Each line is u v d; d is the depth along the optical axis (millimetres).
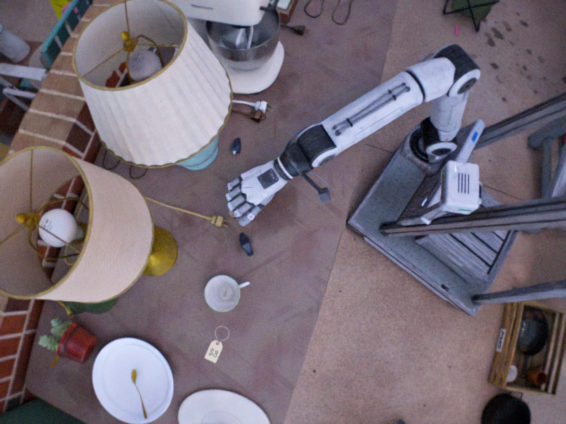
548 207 575
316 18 1016
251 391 800
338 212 888
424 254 1427
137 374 799
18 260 483
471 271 1273
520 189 1660
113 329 831
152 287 853
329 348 1517
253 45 942
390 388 1474
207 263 865
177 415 787
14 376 775
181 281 856
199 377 808
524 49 1860
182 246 874
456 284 1399
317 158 688
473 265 1259
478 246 1274
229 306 813
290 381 805
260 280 855
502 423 1410
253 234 878
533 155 1701
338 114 685
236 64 846
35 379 799
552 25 1918
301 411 1459
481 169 1683
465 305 1380
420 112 1749
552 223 582
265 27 902
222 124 645
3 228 457
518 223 683
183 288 852
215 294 834
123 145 576
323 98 954
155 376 798
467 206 696
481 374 1473
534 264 1577
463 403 1446
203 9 700
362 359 1504
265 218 886
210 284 811
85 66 522
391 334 1525
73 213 920
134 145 570
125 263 501
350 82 965
